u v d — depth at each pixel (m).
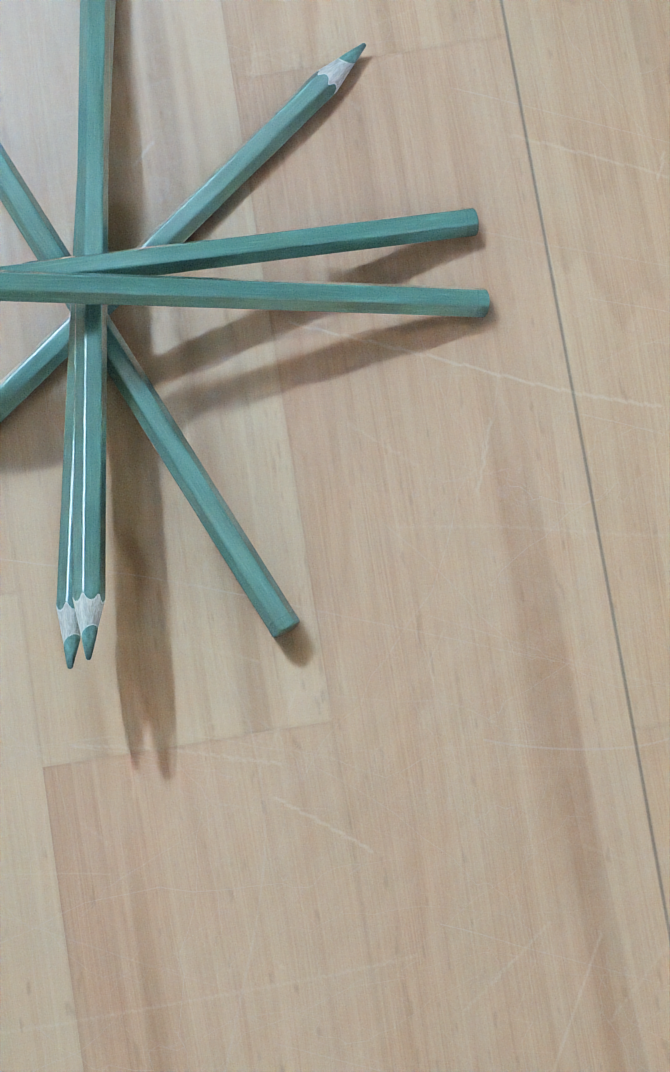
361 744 0.637
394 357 0.657
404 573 0.645
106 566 0.649
